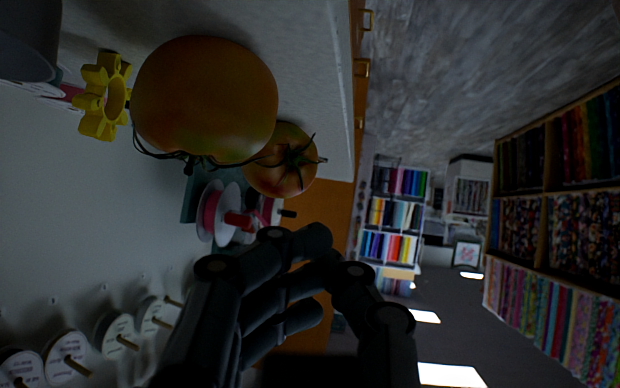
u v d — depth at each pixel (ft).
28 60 0.385
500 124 10.401
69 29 0.539
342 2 0.438
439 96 9.116
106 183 1.715
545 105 7.912
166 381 0.196
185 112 0.417
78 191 1.512
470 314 18.841
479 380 10.070
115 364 1.821
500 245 10.648
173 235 2.490
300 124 1.033
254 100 0.456
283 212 2.925
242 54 0.459
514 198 10.051
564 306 6.080
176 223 2.521
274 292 0.400
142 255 2.102
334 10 0.382
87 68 0.574
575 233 6.359
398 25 5.955
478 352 12.794
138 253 2.056
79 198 1.522
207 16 0.438
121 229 1.871
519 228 9.313
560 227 7.106
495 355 12.389
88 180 1.577
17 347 1.049
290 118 0.975
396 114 11.714
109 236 1.766
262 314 0.377
